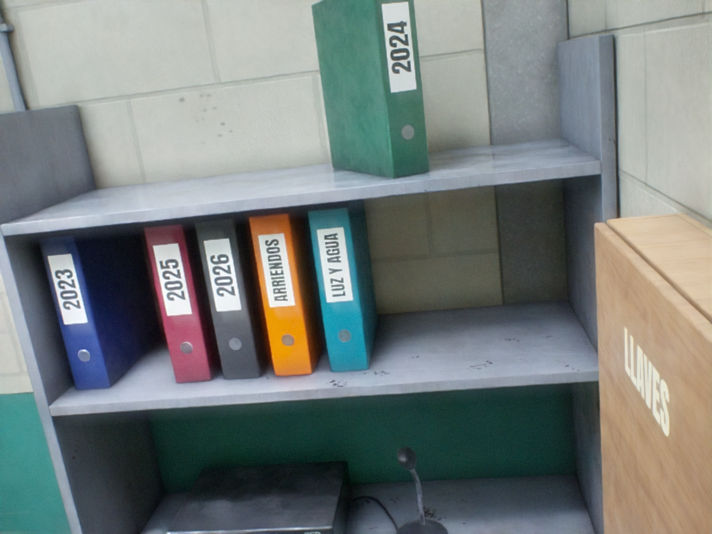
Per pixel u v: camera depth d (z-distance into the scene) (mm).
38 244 1289
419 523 1449
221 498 1483
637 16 889
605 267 745
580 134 1186
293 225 1216
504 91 1378
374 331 1406
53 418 1288
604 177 1054
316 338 1321
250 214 1302
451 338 1349
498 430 1587
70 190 1416
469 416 1585
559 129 1387
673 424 551
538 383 1159
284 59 1406
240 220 1241
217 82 1433
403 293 1519
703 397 476
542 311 1427
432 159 1302
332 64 1243
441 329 1401
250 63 1415
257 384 1254
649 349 601
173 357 1286
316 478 1512
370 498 1591
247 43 1405
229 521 1401
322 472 1532
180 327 1267
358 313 1223
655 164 868
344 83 1215
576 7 1252
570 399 1547
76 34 1436
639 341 632
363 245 1351
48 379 1283
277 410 1633
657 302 565
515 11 1334
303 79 1413
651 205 901
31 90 1480
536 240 1455
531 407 1562
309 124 1437
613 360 747
